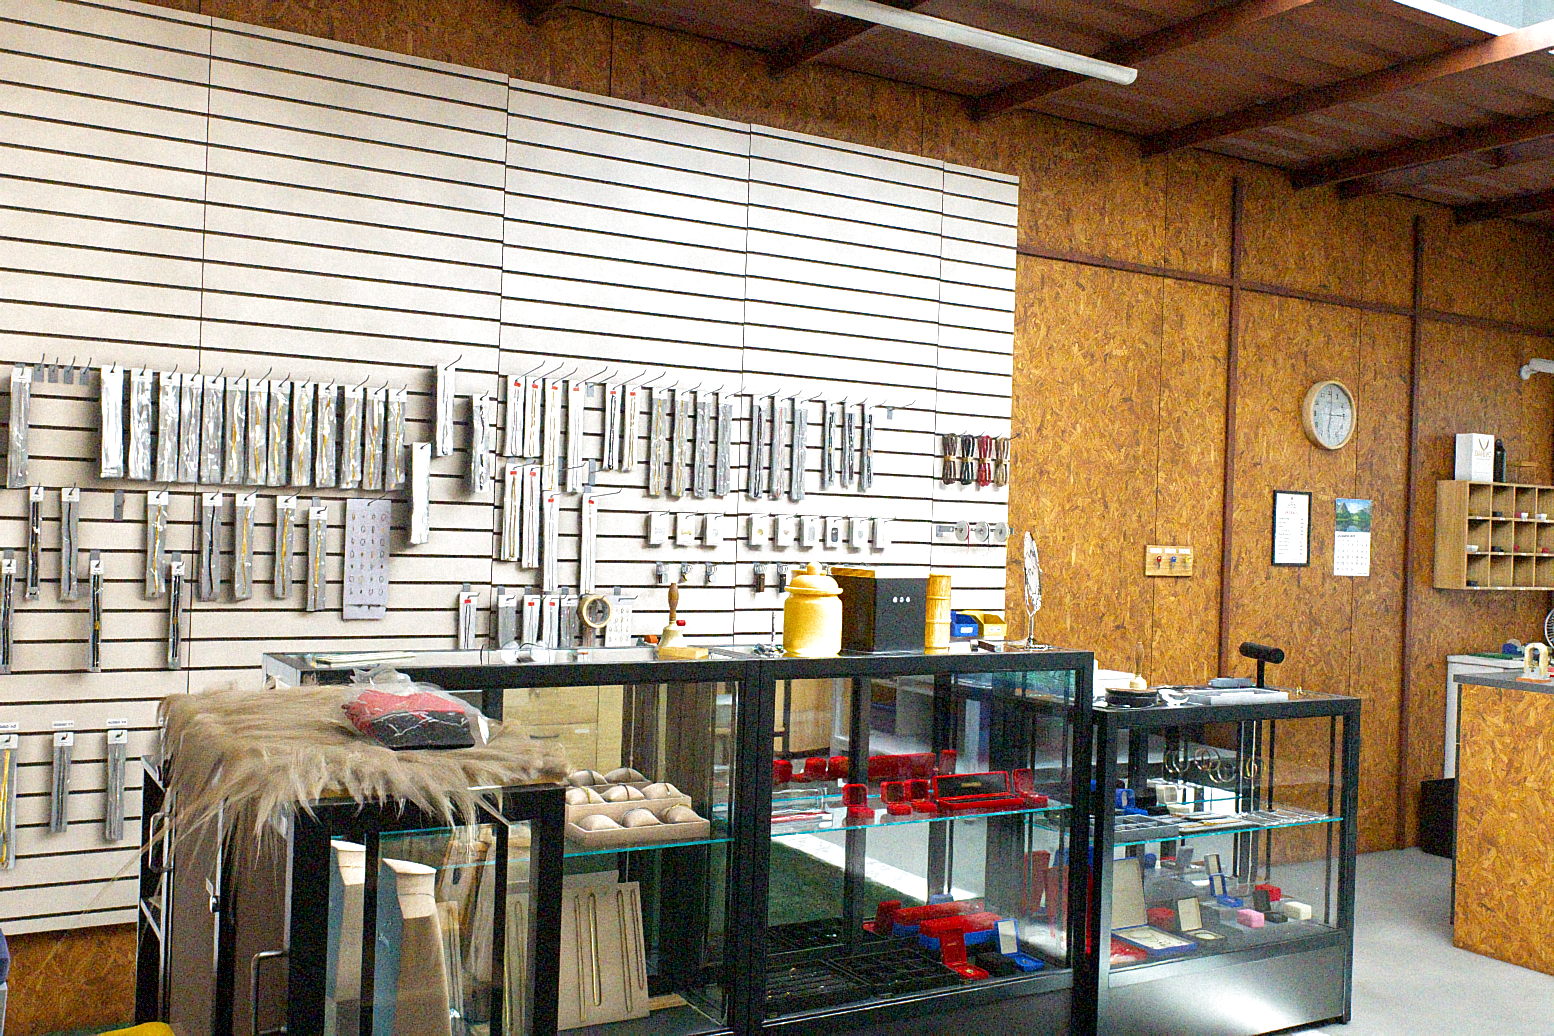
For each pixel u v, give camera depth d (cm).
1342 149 581.4
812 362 490.5
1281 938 408.9
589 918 327.6
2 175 366.9
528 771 190.5
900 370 509.3
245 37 395.4
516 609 437.6
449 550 426.7
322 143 406.3
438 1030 197.2
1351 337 639.3
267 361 399.5
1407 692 659.5
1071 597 557.1
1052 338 550.4
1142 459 575.3
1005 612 540.4
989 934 385.6
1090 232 559.6
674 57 466.8
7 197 366.5
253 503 394.3
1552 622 716.9
